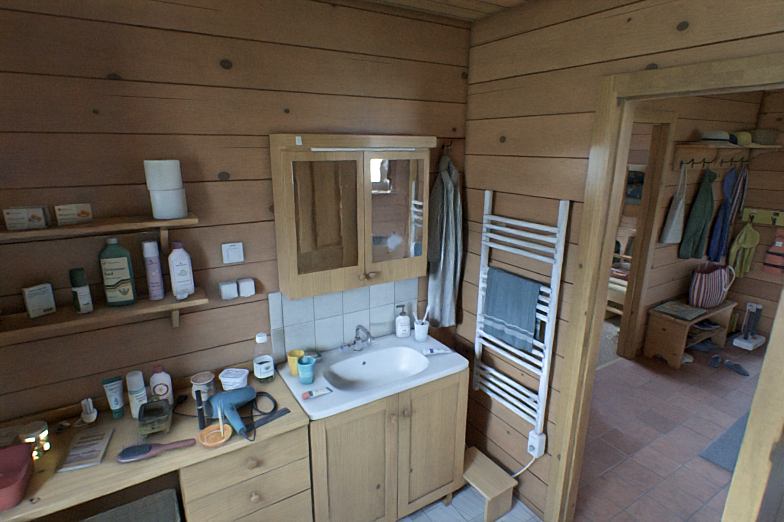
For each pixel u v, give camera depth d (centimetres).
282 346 196.2
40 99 133.8
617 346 383.8
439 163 216.7
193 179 161.7
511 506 223.4
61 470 131.6
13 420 148.1
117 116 145.0
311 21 170.9
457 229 225.0
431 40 201.1
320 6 171.3
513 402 209.0
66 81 136.0
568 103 171.3
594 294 175.6
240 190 171.6
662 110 314.9
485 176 216.2
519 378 215.0
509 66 193.9
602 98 157.7
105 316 141.8
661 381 342.9
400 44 193.3
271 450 154.9
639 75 145.7
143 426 143.7
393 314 225.9
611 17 152.3
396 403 181.9
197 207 164.7
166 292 163.5
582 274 174.8
